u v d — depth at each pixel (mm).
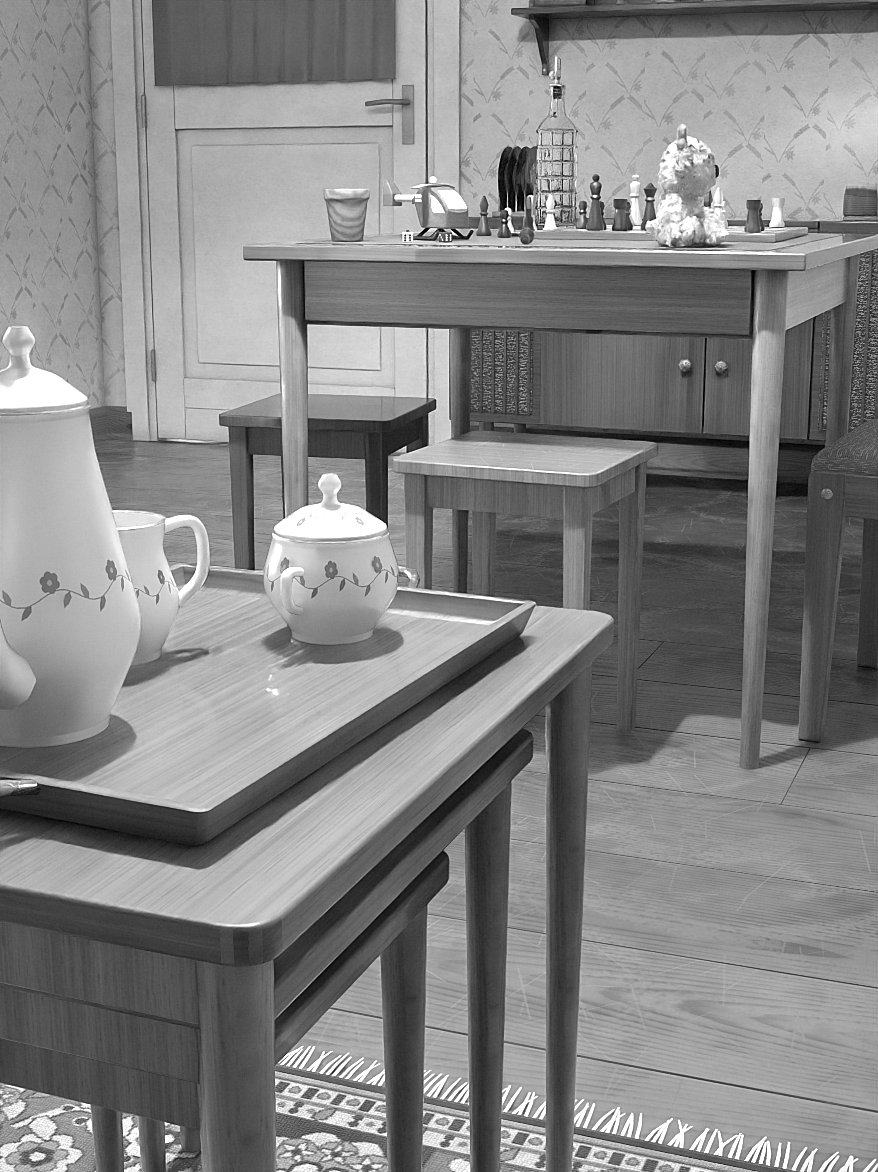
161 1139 1388
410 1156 1209
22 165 4945
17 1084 988
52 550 887
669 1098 1552
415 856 990
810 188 4504
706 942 1871
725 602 3371
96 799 810
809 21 4405
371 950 1045
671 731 2587
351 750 938
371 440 2767
